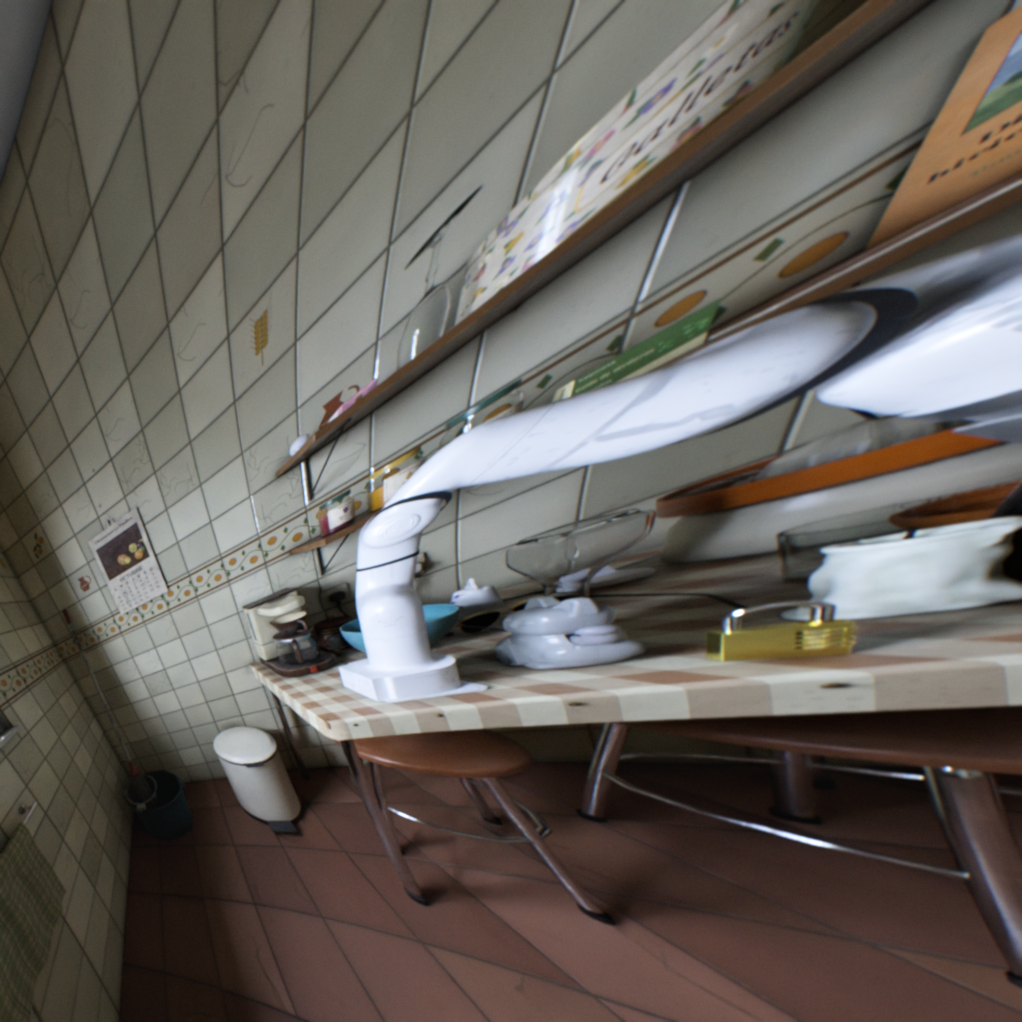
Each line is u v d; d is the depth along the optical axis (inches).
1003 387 15.83
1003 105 26.41
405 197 29.14
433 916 32.64
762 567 27.10
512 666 24.92
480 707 22.54
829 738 26.18
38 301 36.26
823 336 15.90
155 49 30.37
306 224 30.22
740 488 27.24
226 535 39.08
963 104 26.75
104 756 57.02
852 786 36.69
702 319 25.72
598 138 24.23
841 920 30.66
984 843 26.38
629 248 28.70
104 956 35.95
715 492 27.69
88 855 39.42
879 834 34.06
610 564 33.05
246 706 49.24
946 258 16.41
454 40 27.75
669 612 25.61
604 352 29.99
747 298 29.00
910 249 23.77
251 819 46.95
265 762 40.25
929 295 16.51
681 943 30.14
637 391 17.08
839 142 27.43
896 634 20.78
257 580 40.33
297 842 41.35
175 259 32.39
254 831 45.01
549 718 22.06
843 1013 27.85
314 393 32.67
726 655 21.21
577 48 27.34
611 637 21.74
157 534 41.45
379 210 29.45
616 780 33.37
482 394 31.15
